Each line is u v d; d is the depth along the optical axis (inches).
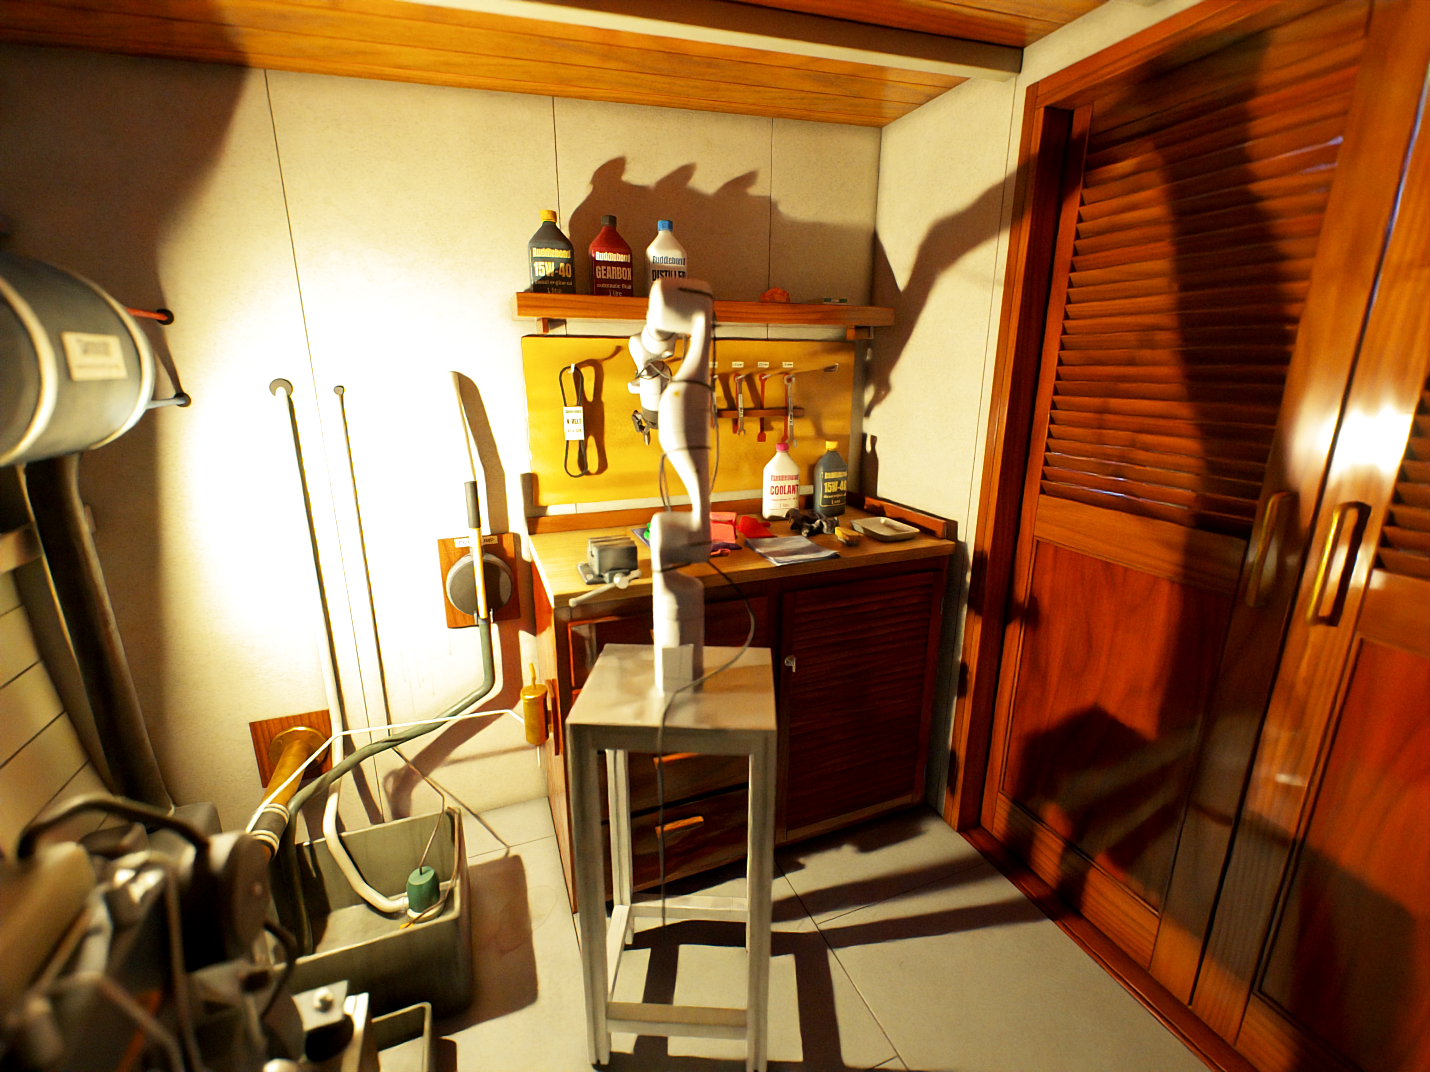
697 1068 49.66
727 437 77.50
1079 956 59.10
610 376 70.45
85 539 49.73
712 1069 49.59
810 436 81.81
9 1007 22.69
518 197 63.34
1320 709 43.40
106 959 25.35
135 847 50.03
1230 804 49.34
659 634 44.66
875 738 71.57
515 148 62.21
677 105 66.05
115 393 39.51
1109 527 56.64
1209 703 50.21
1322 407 41.78
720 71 58.56
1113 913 59.89
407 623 69.31
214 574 61.46
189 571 60.64
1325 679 42.99
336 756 66.83
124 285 53.92
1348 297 40.06
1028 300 59.53
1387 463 39.08
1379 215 38.38
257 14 45.71
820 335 79.48
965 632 70.05
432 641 70.78
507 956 59.02
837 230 76.91
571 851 60.67
